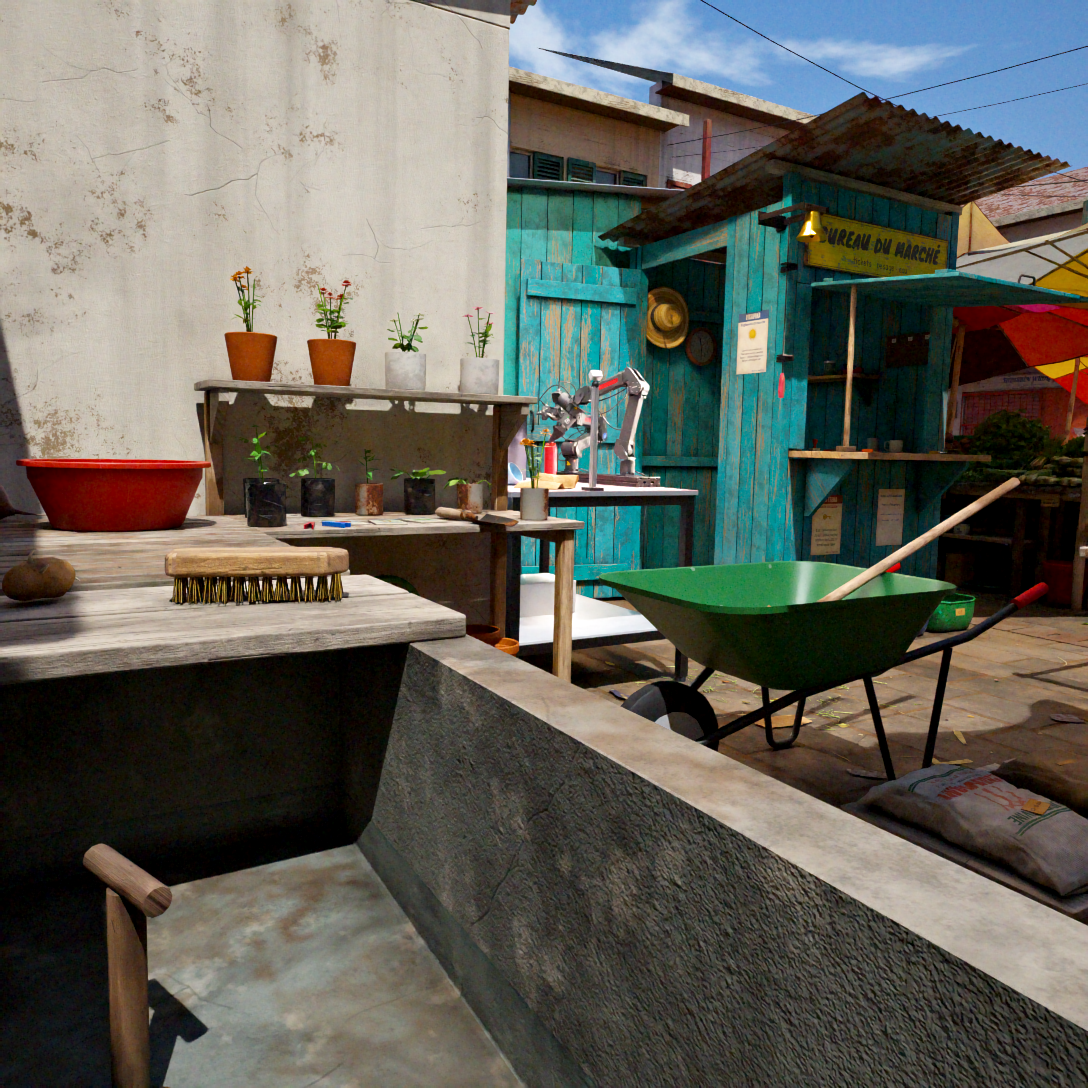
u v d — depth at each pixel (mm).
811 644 2038
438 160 2443
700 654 2226
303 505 2199
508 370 4946
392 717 781
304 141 2256
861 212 4292
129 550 1153
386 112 2356
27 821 789
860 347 5235
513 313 4929
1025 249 5207
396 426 2453
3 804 778
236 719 875
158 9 2060
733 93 12496
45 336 2006
